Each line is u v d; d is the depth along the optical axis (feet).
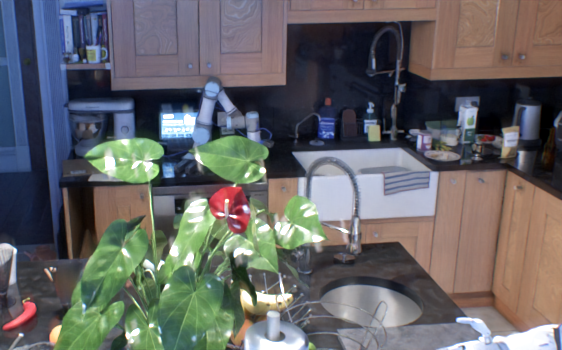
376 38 11.666
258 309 5.773
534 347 4.820
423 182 11.016
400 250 7.811
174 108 12.395
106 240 4.334
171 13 10.850
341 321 6.296
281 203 10.980
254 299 4.611
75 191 11.662
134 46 10.928
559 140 11.654
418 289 6.886
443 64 11.567
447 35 11.415
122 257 4.267
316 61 12.397
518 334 4.948
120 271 4.207
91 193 12.739
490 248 11.653
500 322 11.743
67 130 12.309
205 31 10.972
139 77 11.096
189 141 12.002
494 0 11.336
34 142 17.990
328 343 5.937
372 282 7.200
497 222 11.508
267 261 4.425
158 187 10.662
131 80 11.095
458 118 13.040
